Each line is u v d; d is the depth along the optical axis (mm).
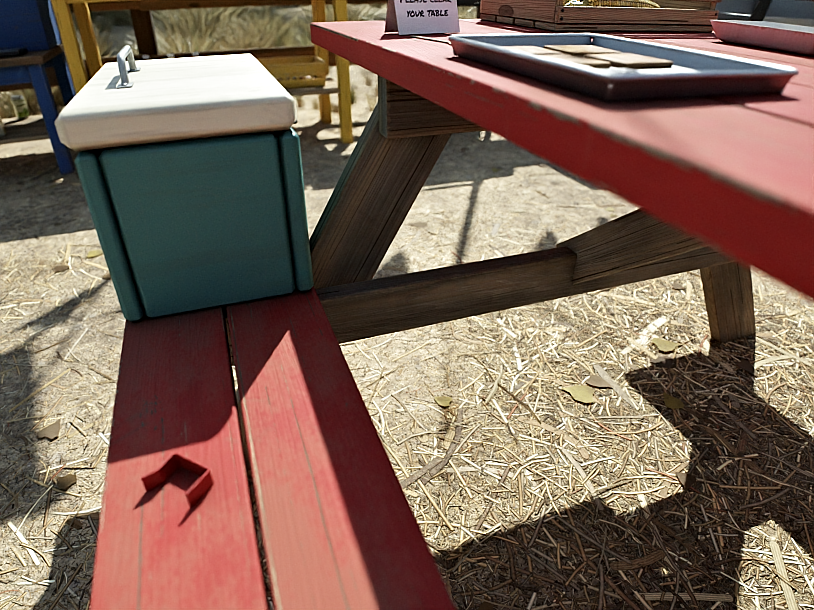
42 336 1416
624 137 295
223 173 618
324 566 401
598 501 982
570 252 946
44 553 876
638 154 287
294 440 511
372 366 1321
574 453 1083
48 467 1035
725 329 1378
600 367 1321
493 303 929
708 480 1021
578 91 395
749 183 229
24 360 1326
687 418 1168
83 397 1212
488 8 1036
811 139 298
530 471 1044
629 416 1174
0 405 1183
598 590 836
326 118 3424
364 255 881
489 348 1387
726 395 1232
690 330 1460
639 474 1036
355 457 494
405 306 865
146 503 447
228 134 605
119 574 391
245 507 446
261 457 493
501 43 584
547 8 865
